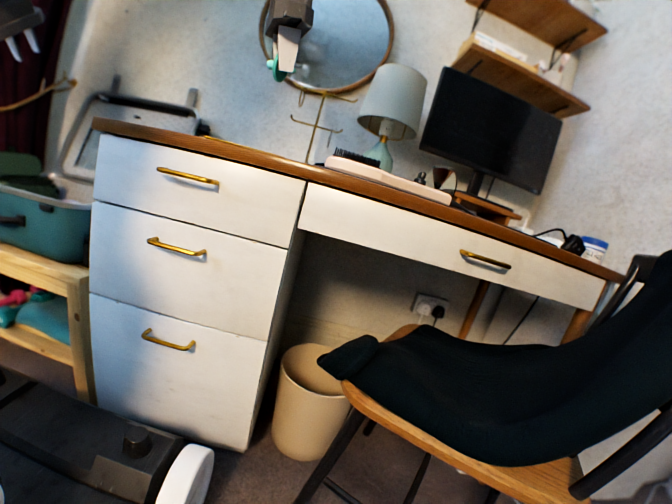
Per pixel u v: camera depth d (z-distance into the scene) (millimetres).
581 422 226
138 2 740
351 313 1107
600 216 716
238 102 875
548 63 883
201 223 447
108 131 384
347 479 659
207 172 426
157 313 488
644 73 590
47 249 460
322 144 932
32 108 640
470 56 734
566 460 315
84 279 484
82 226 483
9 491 251
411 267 1071
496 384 411
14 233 444
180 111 830
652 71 564
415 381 364
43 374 615
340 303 1092
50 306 647
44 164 789
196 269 467
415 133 807
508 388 393
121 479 337
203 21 787
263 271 476
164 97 848
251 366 524
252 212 448
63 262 503
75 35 743
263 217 451
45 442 332
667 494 705
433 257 487
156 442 410
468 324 1057
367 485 654
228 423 561
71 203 451
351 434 420
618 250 640
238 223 451
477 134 807
